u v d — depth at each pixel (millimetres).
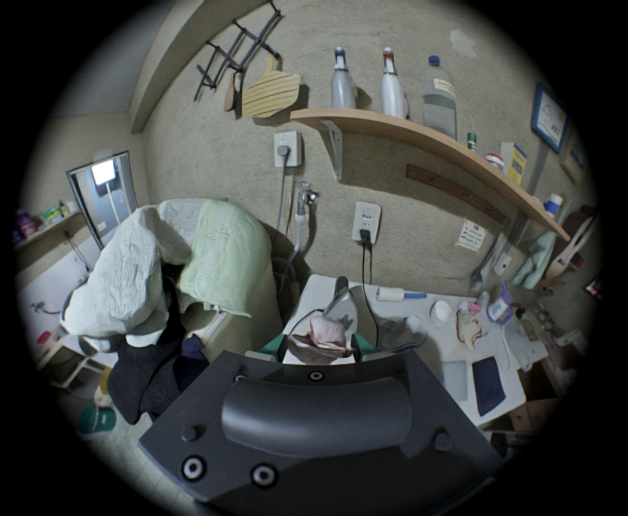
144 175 746
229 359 60
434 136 131
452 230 364
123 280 112
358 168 397
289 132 349
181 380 140
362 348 92
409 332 337
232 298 280
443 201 333
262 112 308
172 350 170
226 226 351
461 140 173
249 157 469
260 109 300
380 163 363
